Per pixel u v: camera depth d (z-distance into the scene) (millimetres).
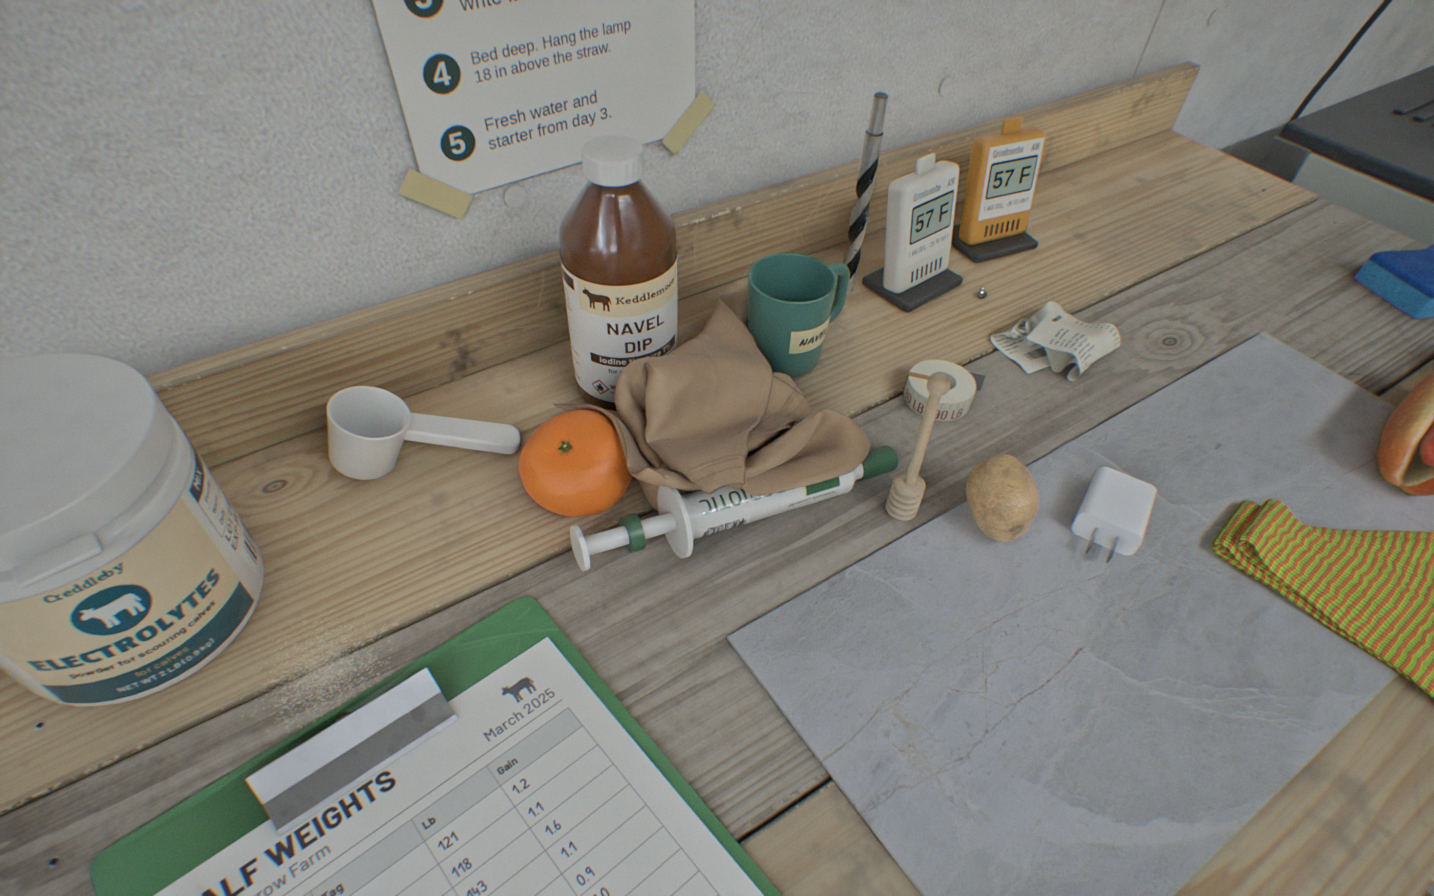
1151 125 880
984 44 690
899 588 463
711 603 455
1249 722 413
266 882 344
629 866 354
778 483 471
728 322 577
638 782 380
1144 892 355
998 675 427
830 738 400
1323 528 501
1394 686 434
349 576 458
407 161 480
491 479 512
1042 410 576
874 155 566
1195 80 920
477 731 394
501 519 490
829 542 488
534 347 594
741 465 437
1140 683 426
